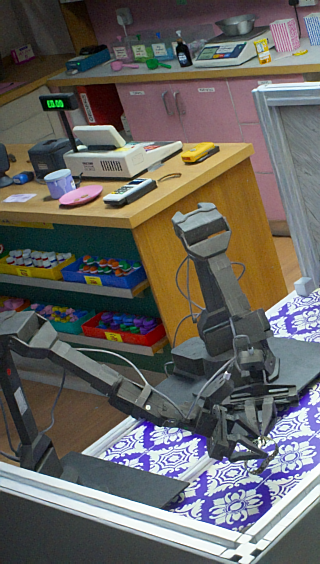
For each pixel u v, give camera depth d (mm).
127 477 2425
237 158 4130
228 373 2155
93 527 1320
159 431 2621
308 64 5109
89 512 1329
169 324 3986
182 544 1226
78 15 6435
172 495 2318
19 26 6939
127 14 6250
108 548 1323
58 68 6424
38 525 1409
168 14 6096
